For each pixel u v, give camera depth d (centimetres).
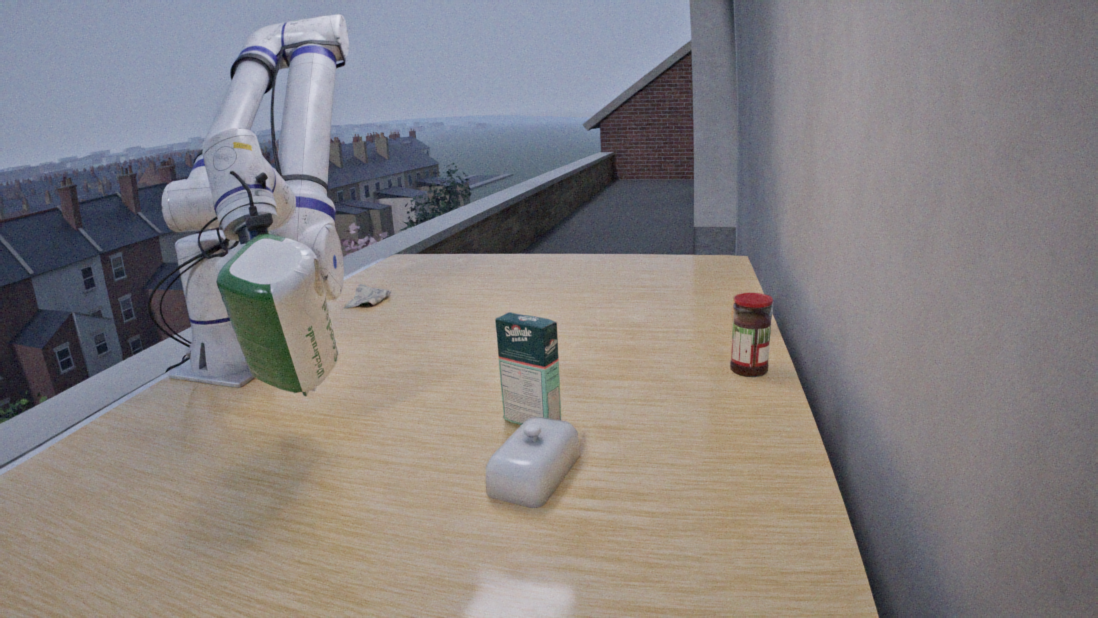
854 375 93.4
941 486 53.2
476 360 119.4
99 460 81.9
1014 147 40.1
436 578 60.2
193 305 111.5
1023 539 35.9
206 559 61.5
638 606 54.6
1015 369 40.2
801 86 141.3
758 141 249.9
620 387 103.8
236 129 88.1
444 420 95.5
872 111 81.9
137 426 94.1
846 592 52.1
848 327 99.0
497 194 555.2
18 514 65.9
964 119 49.6
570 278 176.0
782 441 82.1
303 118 122.3
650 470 78.3
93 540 62.3
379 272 197.5
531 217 598.3
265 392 108.2
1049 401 34.8
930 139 59.4
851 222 97.8
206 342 113.1
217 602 54.7
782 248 182.7
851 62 91.6
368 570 61.3
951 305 54.6
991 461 42.9
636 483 75.7
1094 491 29.1
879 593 66.9
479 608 55.7
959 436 50.3
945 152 55.2
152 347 192.7
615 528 67.1
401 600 56.8
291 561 62.3
